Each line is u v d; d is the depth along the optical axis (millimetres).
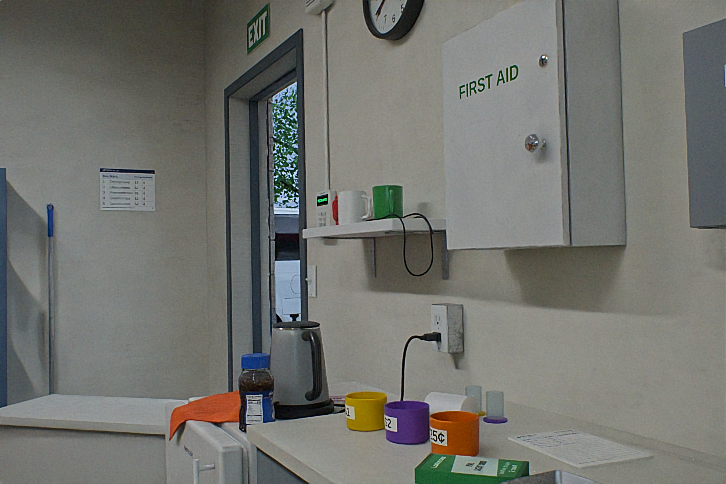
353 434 1300
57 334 3526
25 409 2257
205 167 3902
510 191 1333
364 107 2198
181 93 3857
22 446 2156
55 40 3575
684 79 1061
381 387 2106
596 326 1343
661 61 1208
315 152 2542
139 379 3698
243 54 3292
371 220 1739
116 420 2072
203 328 3862
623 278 1284
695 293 1150
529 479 902
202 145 3899
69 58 3602
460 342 1720
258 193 3540
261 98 3486
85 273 3597
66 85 3590
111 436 2065
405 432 1220
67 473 2106
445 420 1198
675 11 1182
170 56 3838
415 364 1932
